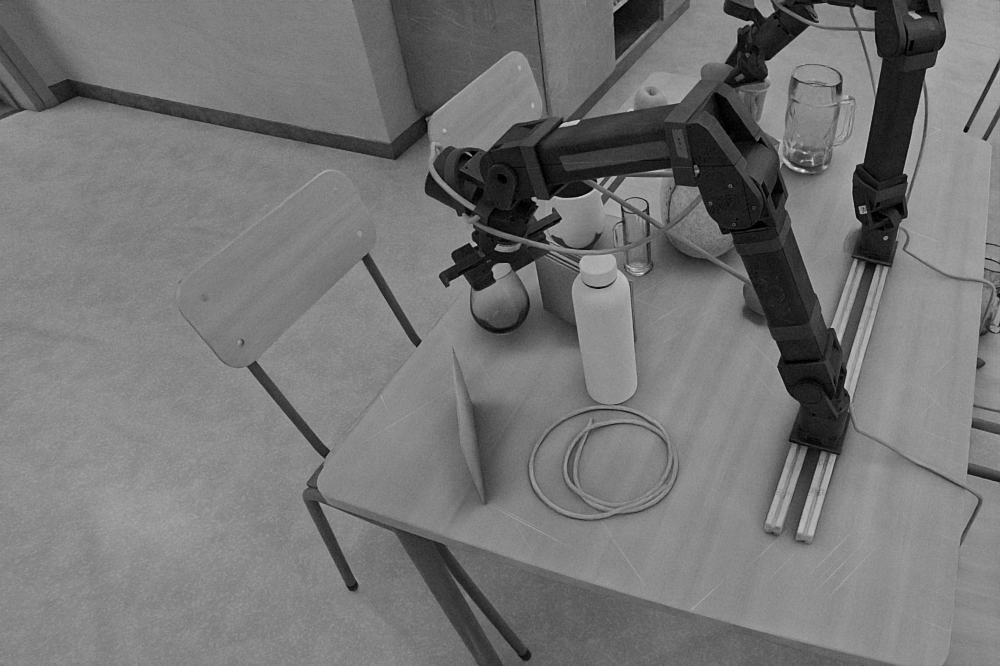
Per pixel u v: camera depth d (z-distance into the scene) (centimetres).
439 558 104.4
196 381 179.0
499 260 86.3
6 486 151.3
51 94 258.0
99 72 257.1
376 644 140.8
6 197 219.8
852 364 106.3
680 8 372.0
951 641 111.7
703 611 79.9
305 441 171.7
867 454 97.9
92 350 181.1
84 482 154.6
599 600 155.5
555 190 76.4
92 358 179.2
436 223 236.0
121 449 161.9
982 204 143.5
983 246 133.7
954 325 117.8
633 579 81.5
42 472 154.8
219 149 252.3
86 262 203.6
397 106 252.9
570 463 91.0
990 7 444.4
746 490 91.7
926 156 153.6
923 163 151.5
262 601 142.7
